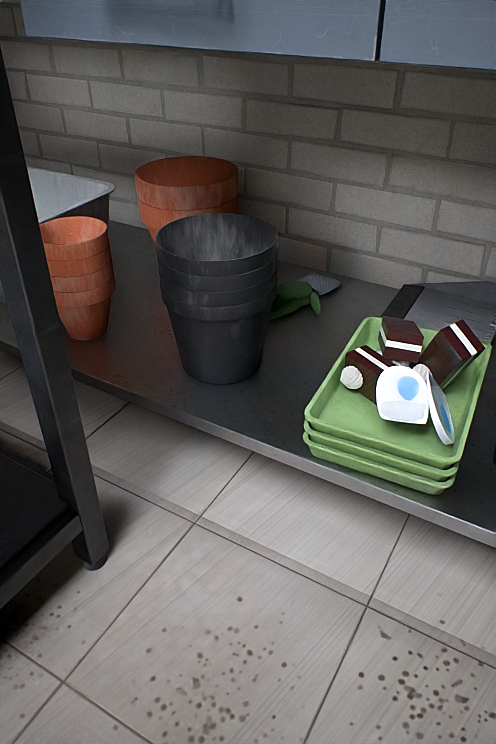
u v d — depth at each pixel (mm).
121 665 788
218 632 825
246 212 1421
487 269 1195
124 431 1173
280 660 791
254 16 568
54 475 803
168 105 1384
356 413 861
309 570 906
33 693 759
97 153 1573
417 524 977
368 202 1253
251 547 942
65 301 1031
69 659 795
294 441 880
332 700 749
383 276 1321
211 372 976
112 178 1587
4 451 928
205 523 983
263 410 940
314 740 711
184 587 884
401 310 1186
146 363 1050
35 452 1125
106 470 1085
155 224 1177
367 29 523
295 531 967
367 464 795
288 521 984
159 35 629
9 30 1516
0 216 578
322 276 1289
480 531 748
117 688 763
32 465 902
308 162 1276
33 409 1232
